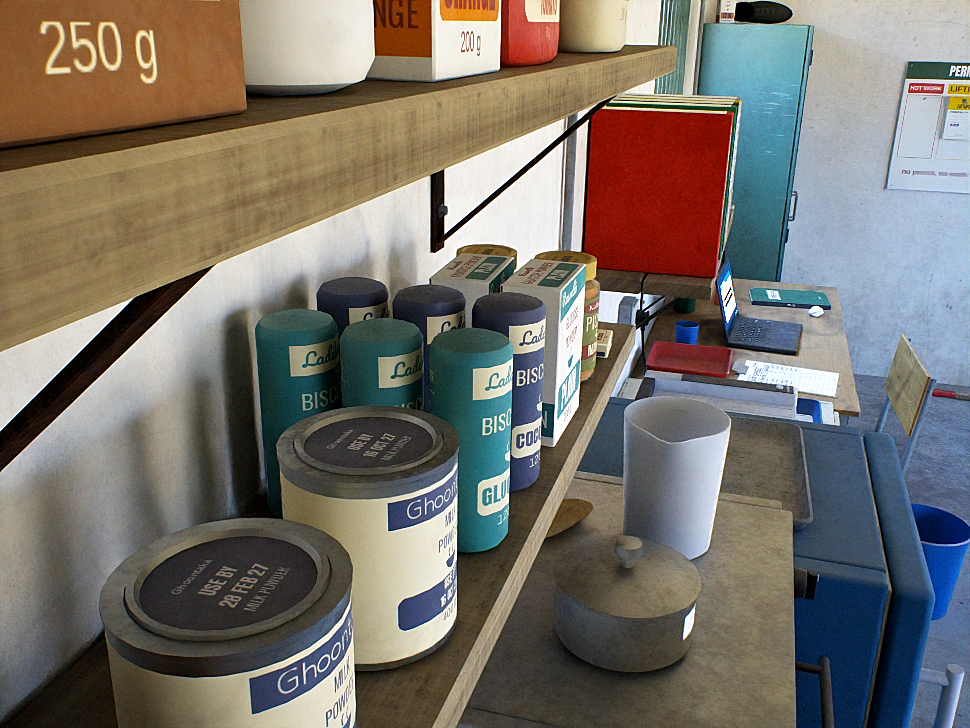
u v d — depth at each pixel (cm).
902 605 121.8
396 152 28.6
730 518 108.9
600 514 109.1
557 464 76.8
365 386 60.8
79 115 18.1
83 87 18.1
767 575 97.8
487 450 60.5
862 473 151.6
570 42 73.1
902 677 125.1
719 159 176.1
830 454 158.1
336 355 64.3
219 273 62.8
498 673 82.3
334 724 39.2
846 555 128.1
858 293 500.0
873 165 477.4
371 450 51.3
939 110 459.6
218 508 66.2
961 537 303.7
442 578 52.3
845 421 276.5
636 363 306.3
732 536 105.1
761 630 89.0
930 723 258.0
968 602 312.3
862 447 161.2
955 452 421.8
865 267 494.7
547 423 79.0
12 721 48.1
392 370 60.4
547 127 148.9
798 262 503.5
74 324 50.0
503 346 59.4
